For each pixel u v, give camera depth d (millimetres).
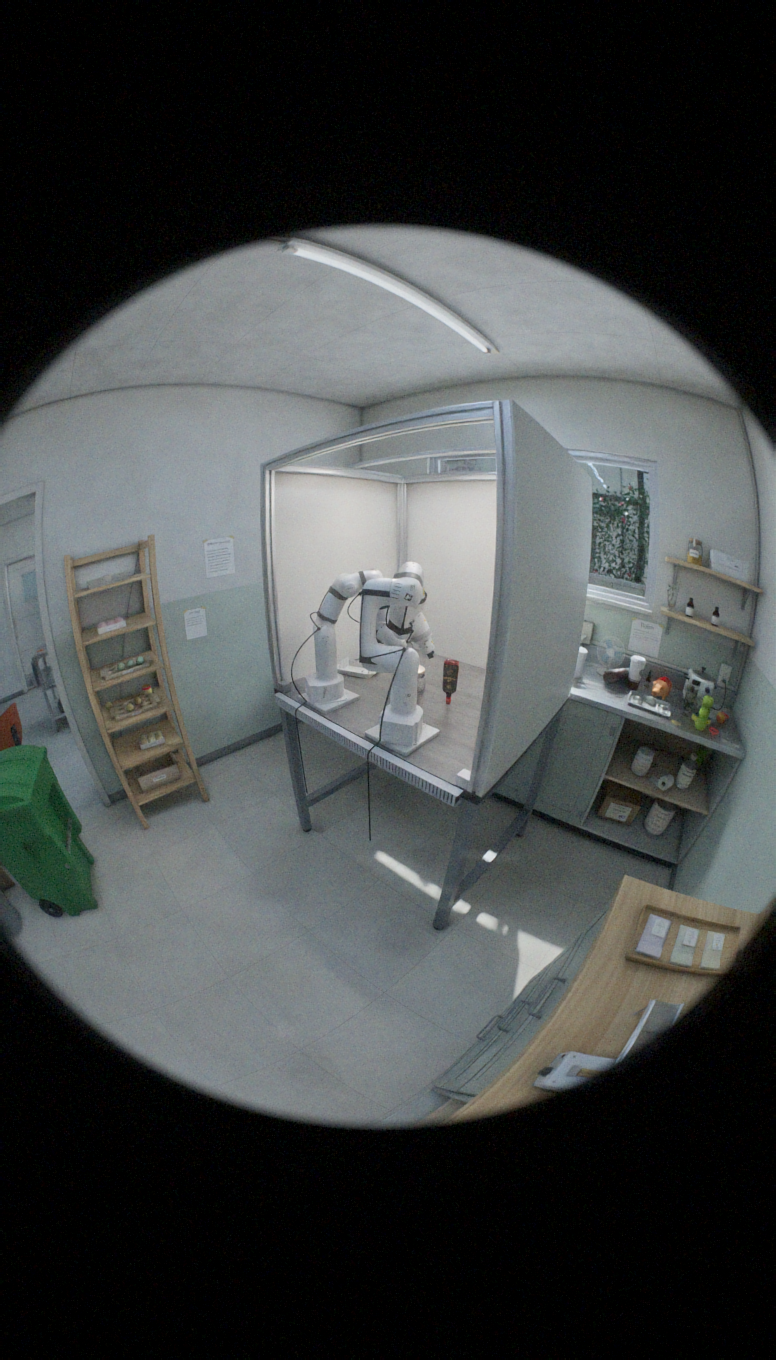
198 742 2267
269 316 831
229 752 2484
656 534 1369
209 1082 355
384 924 1283
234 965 994
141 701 1674
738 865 531
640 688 1517
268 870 1545
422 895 1435
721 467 855
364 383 1828
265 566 1288
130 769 1885
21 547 2641
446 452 1059
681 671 1455
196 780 1899
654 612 1505
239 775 2258
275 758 2467
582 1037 233
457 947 1144
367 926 1272
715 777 1148
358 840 1781
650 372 791
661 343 475
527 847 1661
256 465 1978
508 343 1067
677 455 1048
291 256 391
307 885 1480
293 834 1800
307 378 1669
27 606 3090
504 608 687
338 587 1226
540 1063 209
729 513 943
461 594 1667
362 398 2133
